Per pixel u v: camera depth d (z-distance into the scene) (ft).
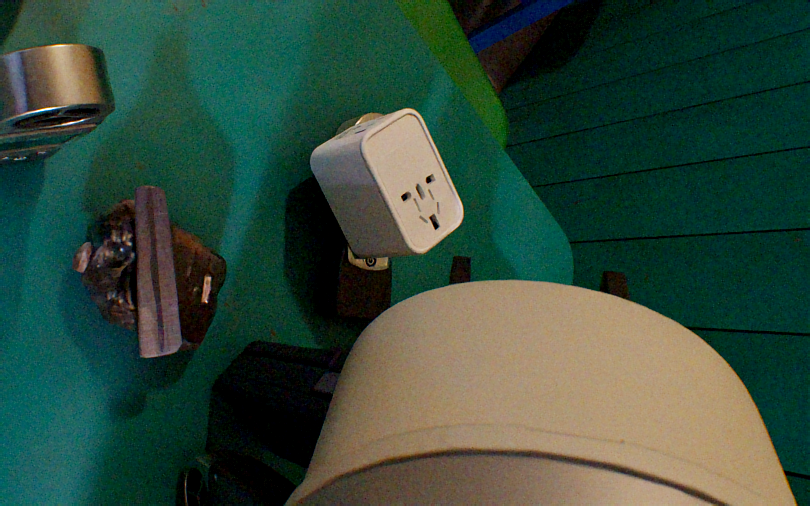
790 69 3.192
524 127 4.542
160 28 1.265
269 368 1.148
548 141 4.173
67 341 1.113
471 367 0.339
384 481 0.250
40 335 1.092
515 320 0.365
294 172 1.393
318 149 1.304
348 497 0.256
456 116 1.672
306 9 1.456
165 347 1.070
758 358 2.155
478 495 0.227
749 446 0.316
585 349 0.342
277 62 1.400
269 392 1.079
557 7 4.535
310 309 1.378
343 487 0.263
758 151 2.897
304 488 0.290
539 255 1.787
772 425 1.964
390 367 0.367
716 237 2.670
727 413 0.328
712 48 3.786
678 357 0.349
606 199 3.328
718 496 0.227
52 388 1.093
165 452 1.183
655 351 0.348
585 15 5.410
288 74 1.412
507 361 0.337
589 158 3.719
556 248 1.828
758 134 2.982
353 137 1.213
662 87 3.806
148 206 1.080
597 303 0.379
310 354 1.102
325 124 1.450
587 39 5.011
